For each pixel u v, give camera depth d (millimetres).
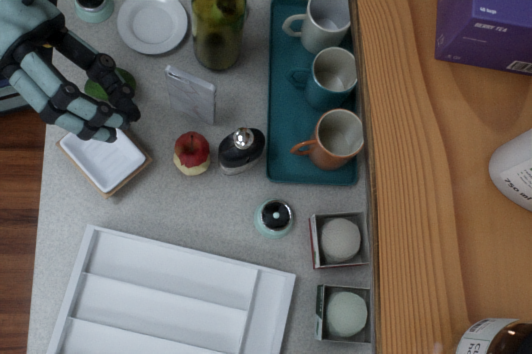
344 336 870
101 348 832
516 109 457
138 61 952
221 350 854
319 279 905
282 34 994
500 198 436
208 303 867
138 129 924
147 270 867
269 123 951
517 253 428
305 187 938
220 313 866
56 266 858
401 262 414
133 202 895
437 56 452
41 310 840
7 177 1756
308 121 962
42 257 858
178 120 937
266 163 920
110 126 621
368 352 888
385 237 417
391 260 414
